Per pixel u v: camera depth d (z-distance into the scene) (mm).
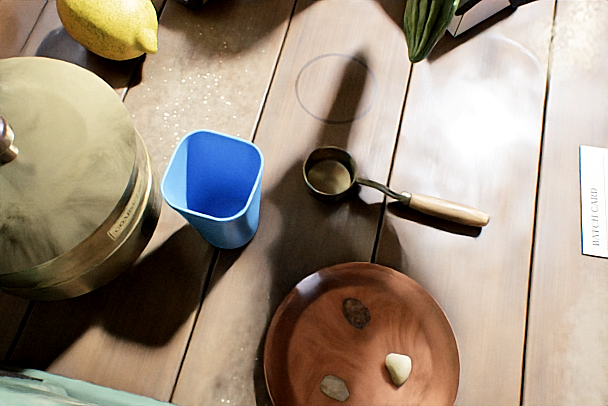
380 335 412
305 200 457
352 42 521
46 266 315
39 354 406
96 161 327
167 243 440
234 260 436
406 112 492
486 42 523
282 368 399
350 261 437
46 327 413
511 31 528
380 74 507
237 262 435
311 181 461
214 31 523
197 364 404
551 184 466
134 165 333
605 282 434
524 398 400
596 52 519
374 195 460
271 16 531
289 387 395
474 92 501
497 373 406
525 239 447
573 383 404
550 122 489
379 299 422
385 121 488
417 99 497
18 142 329
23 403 222
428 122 488
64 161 326
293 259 437
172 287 427
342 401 393
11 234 309
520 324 420
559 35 526
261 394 397
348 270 421
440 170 470
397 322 416
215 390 398
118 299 422
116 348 408
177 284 427
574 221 453
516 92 501
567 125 488
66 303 421
